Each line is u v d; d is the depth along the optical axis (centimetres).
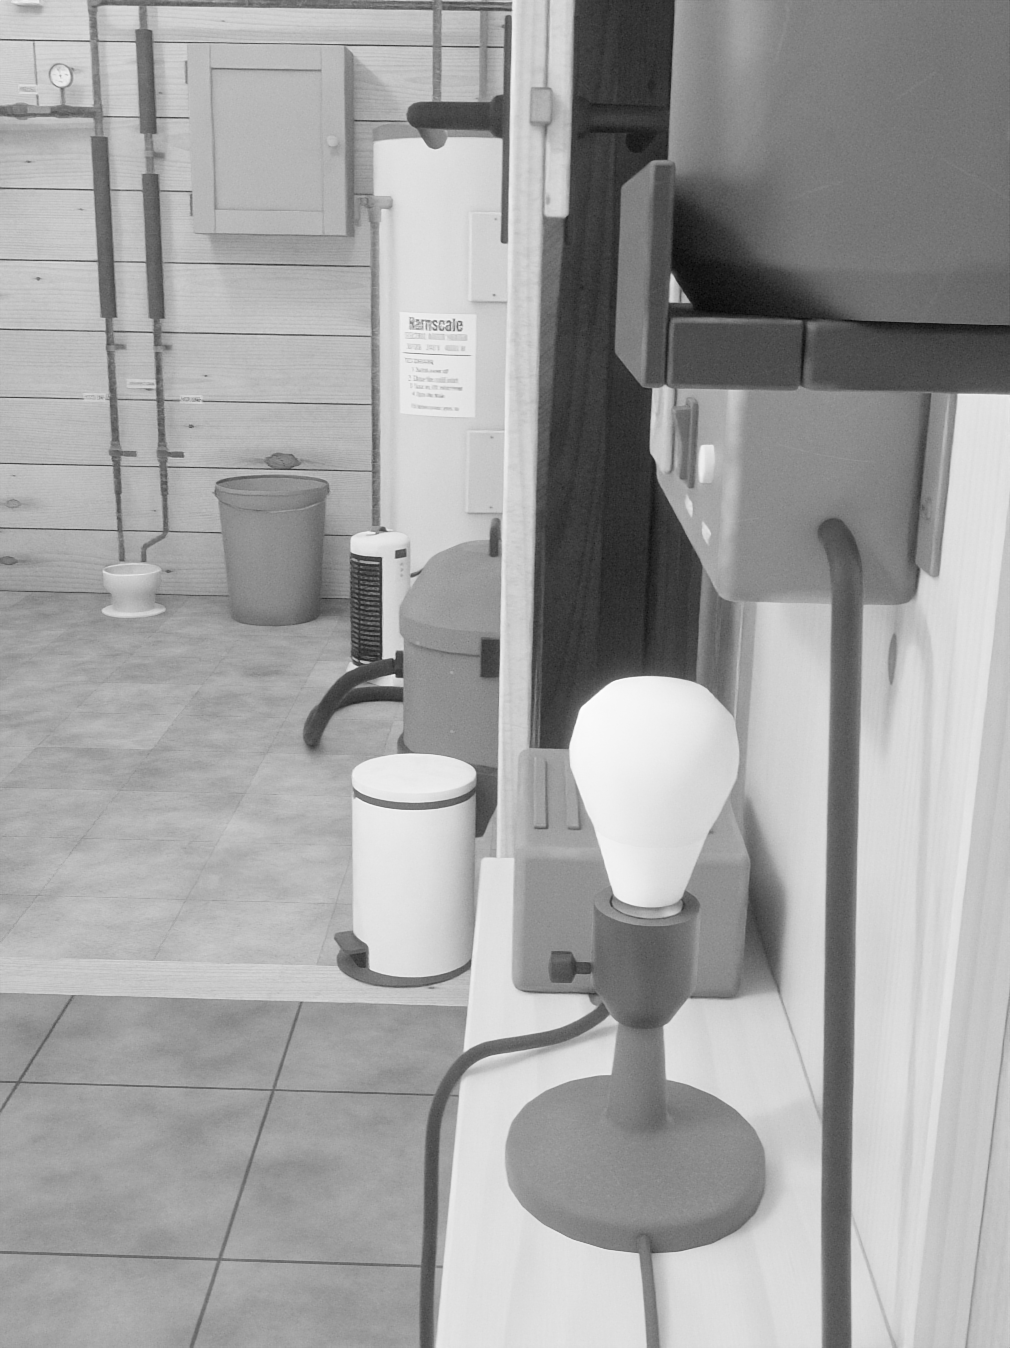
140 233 395.0
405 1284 141.3
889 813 50.3
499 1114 59.9
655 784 49.1
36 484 414.4
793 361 22.7
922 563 45.7
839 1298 45.7
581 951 68.9
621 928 52.0
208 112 370.1
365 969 200.7
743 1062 64.2
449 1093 62.4
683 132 24.5
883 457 45.9
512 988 70.3
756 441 45.9
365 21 379.1
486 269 339.7
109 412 408.3
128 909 220.5
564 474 172.8
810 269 22.3
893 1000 49.2
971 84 20.5
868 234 21.6
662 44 161.2
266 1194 154.4
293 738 299.4
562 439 171.7
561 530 174.6
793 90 21.9
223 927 215.2
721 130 23.3
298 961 205.2
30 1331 134.3
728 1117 57.4
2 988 195.9
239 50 366.0
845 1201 45.4
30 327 402.6
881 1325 48.4
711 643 79.4
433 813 193.2
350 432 408.0
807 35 21.6
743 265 23.2
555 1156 54.5
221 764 283.5
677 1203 52.2
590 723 50.4
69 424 409.5
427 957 198.1
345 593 420.5
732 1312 48.9
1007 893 42.2
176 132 387.7
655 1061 54.3
